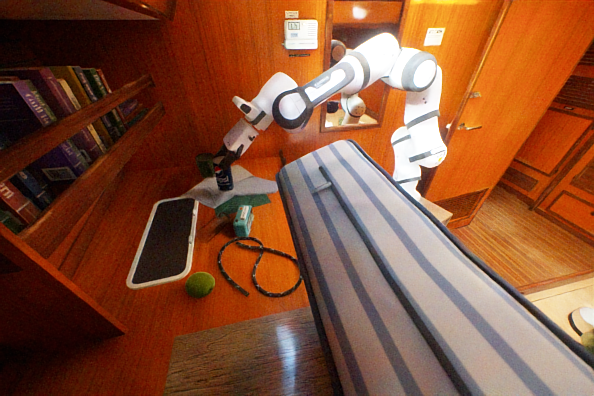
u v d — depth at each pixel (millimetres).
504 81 1108
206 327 507
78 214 415
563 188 1902
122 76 838
